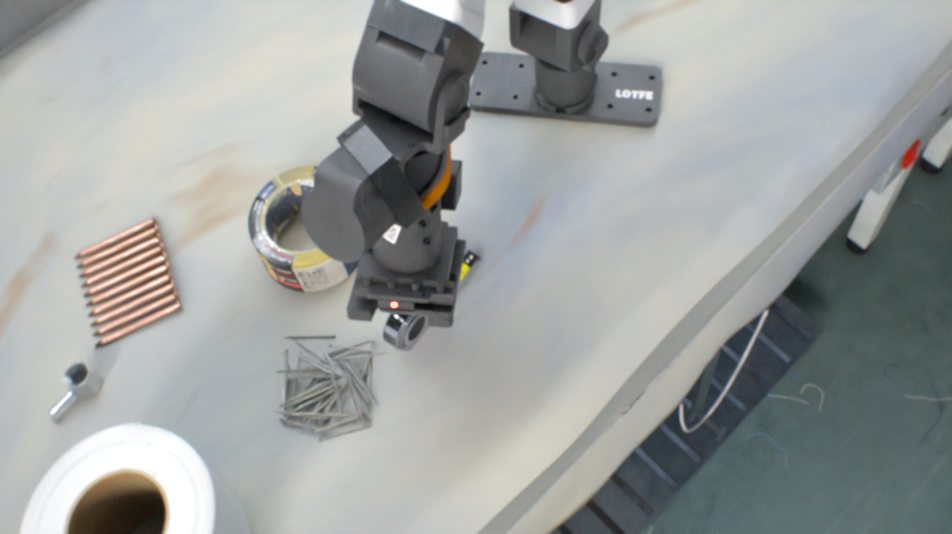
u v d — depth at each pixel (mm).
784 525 1652
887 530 1635
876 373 1763
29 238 1014
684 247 937
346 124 1049
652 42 1068
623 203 977
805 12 1070
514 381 894
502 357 909
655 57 1058
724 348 1726
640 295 916
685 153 998
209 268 980
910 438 1704
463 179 1005
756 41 1057
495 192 994
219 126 1062
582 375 883
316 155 1034
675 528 1665
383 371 912
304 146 1040
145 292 970
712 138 1004
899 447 1698
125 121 1076
